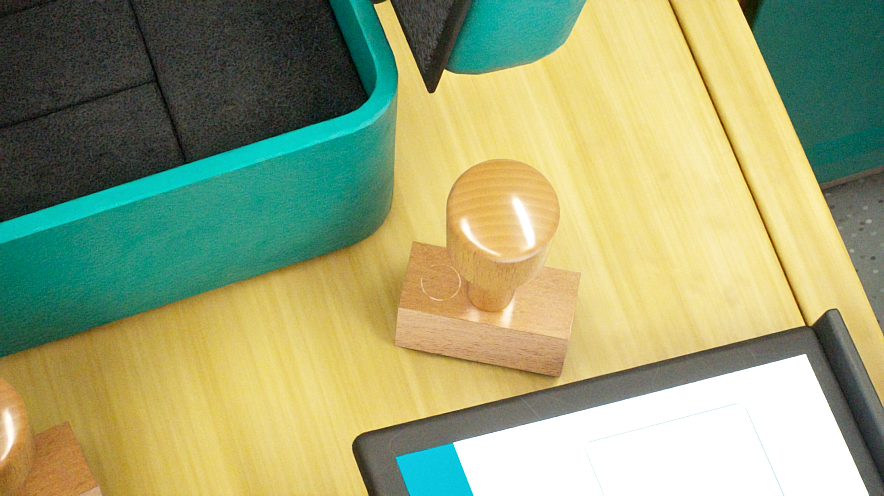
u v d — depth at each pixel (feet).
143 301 2.484
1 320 2.388
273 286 2.566
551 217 2.250
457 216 2.243
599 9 2.736
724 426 2.390
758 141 2.670
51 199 2.355
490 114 2.669
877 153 5.708
